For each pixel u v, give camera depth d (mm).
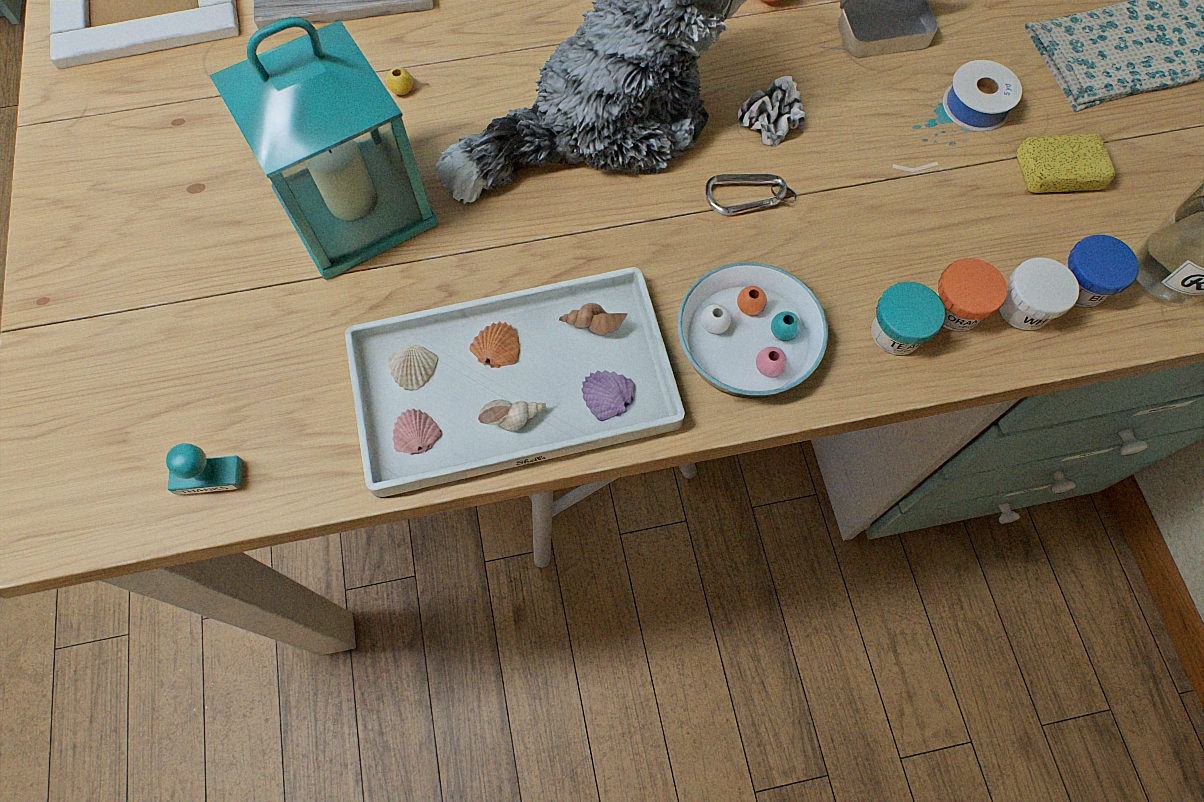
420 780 1307
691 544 1454
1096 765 1320
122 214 807
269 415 727
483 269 785
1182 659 1379
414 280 780
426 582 1426
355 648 1384
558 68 764
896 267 788
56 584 688
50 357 747
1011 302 747
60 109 856
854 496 1362
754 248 795
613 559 1443
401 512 701
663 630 1397
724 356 747
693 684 1364
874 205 815
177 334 757
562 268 786
